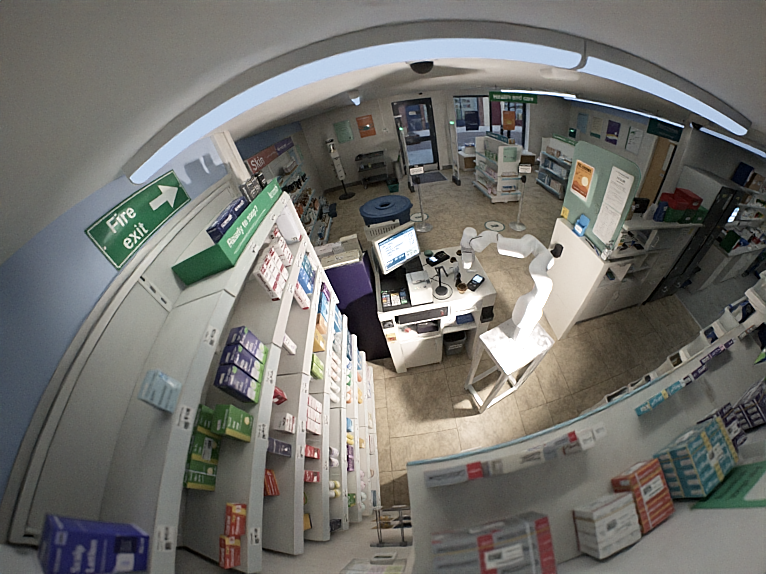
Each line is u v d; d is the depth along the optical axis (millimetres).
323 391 1035
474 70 802
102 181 274
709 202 654
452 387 2075
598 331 1926
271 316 780
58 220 200
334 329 1506
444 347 2261
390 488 1611
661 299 1788
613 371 1605
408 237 1456
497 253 3081
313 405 909
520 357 1193
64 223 217
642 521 138
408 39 230
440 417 1923
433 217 4038
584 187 1267
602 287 1529
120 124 147
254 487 424
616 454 269
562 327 1932
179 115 272
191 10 55
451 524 306
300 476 627
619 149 2845
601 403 1252
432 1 133
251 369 580
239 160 970
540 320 2250
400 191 5137
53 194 130
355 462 1211
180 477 251
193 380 361
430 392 2099
